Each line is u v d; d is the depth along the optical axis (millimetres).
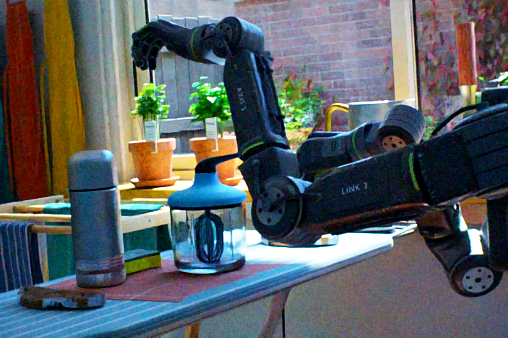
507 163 1067
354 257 1687
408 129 1398
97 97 2828
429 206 1149
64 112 2855
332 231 1250
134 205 2205
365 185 1195
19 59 2949
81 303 1313
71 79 2821
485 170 1077
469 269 1527
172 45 1487
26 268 1979
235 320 2593
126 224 1922
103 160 1467
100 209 1463
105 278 1470
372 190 1187
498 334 2147
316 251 1688
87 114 2859
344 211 1211
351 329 2376
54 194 2905
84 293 1361
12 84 2968
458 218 1507
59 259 2354
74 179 1466
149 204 2376
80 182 1461
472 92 1977
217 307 1358
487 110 1089
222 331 2623
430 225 1507
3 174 3030
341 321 2391
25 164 2988
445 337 2225
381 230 1937
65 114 2855
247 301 1421
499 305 2139
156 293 1397
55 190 2895
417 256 2250
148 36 1551
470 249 1527
